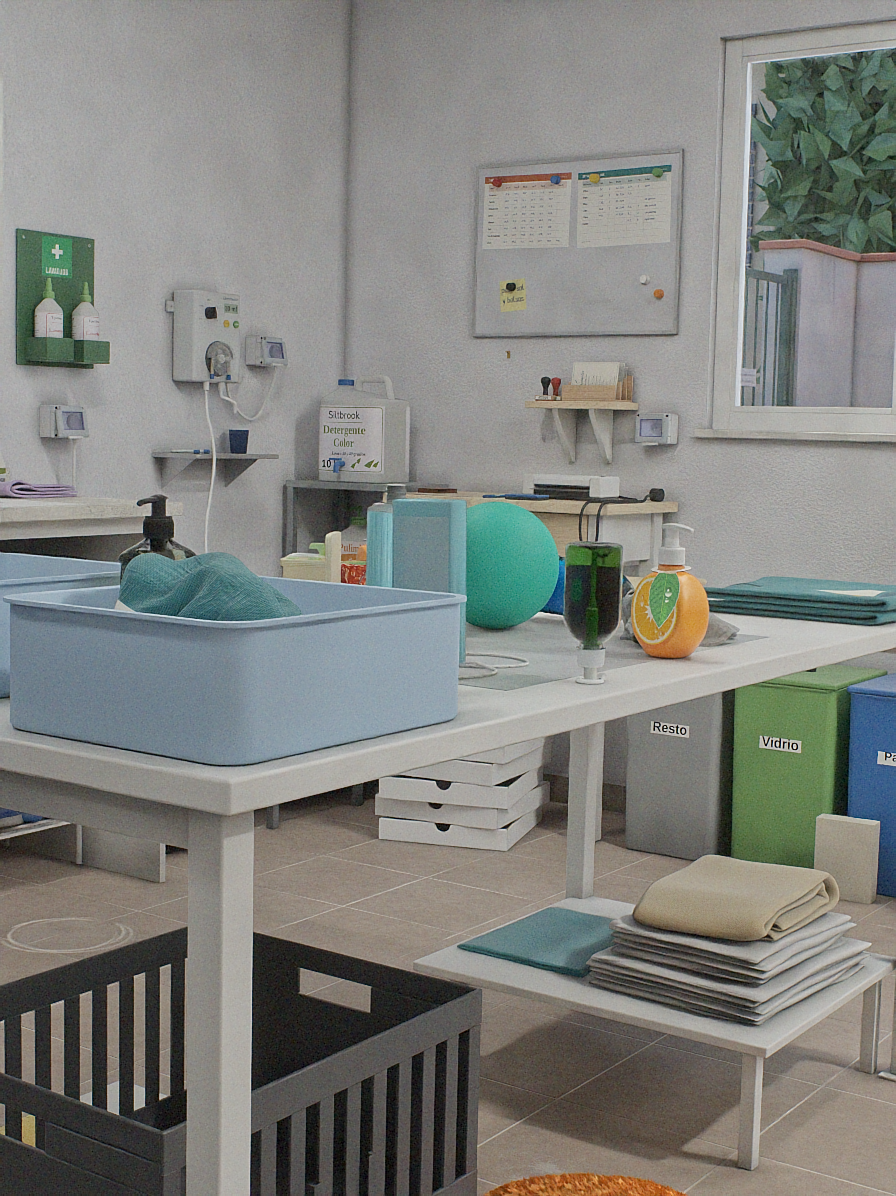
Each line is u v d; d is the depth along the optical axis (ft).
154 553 5.223
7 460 13.880
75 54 14.133
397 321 16.948
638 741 14.285
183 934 6.798
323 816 15.396
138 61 14.723
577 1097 8.993
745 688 13.669
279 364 16.149
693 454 15.143
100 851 13.380
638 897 12.939
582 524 14.452
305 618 4.645
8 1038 6.084
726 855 14.221
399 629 5.039
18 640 4.933
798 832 13.500
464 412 16.551
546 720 5.613
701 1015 8.404
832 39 14.250
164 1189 4.838
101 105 14.415
